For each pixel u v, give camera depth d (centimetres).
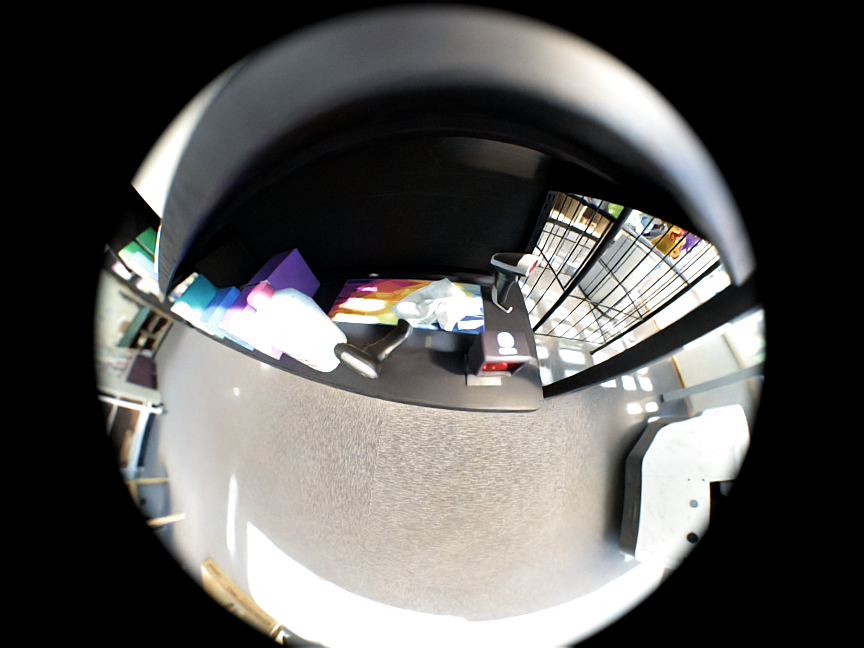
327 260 49.3
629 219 10.7
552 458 30.9
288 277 33.1
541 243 92.2
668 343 5.7
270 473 26.9
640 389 34.9
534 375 30.1
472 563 16.8
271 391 42.2
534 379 29.7
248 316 22.5
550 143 6.2
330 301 42.9
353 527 22.7
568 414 36.8
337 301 42.6
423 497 28.9
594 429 32.4
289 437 34.7
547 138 5.9
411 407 41.7
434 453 35.3
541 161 16.2
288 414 38.7
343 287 45.7
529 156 16.2
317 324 24.0
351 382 30.6
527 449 33.6
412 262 49.3
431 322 37.3
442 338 35.3
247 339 22.8
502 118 5.7
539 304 59.7
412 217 35.0
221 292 25.1
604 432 30.9
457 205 30.6
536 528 20.2
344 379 30.9
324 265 51.5
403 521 25.0
